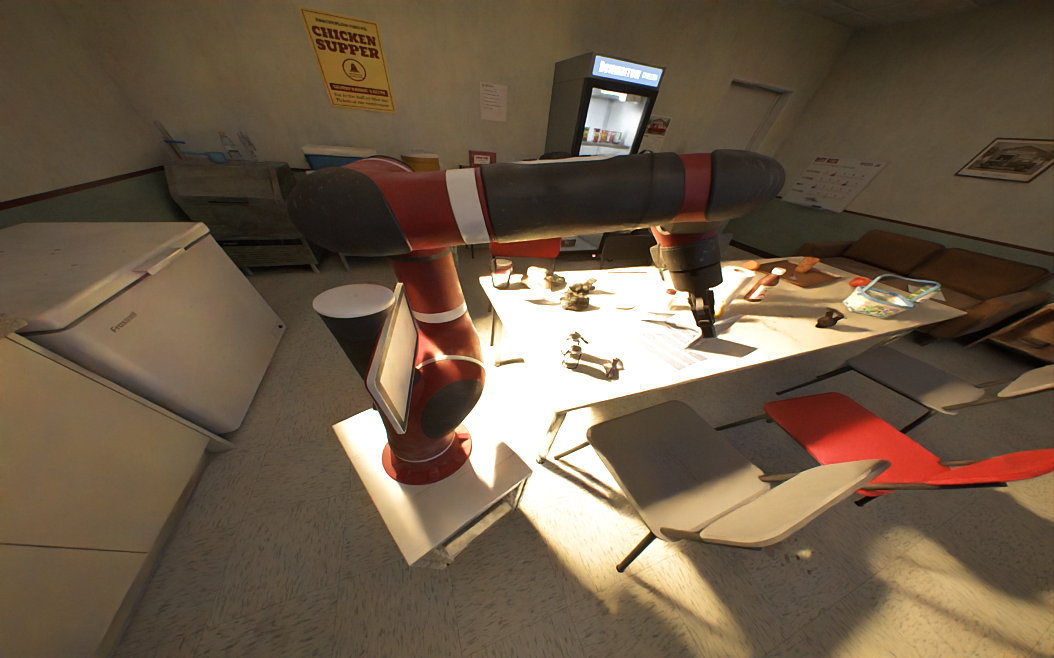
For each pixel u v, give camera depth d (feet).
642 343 3.165
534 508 3.580
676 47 8.114
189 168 6.037
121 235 3.563
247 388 4.324
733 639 2.775
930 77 8.241
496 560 3.117
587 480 3.931
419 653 2.527
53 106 4.514
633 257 6.462
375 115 7.222
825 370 6.492
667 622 2.832
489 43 6.881
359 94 6.812
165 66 5.701
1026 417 5.787
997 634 2.979
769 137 11.330
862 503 3.919
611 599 2.937
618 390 2.542
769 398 5.580
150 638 2.463
